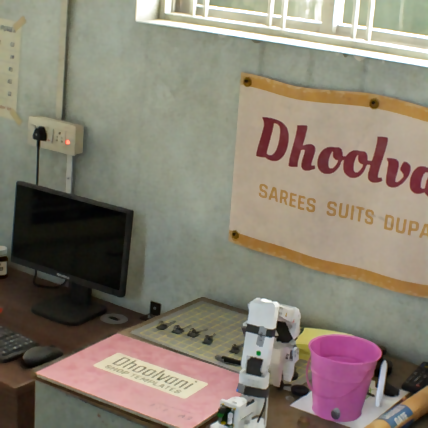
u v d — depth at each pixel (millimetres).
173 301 2762
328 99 2361
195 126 2606
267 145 2485
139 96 2692
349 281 2434
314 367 2033
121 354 2235
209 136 2587
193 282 2709
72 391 2074
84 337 2623
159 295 2787
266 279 2572
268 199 2513
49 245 2744
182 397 2055
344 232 2405
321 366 2010
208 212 2636
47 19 2828
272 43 2427
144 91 2679
